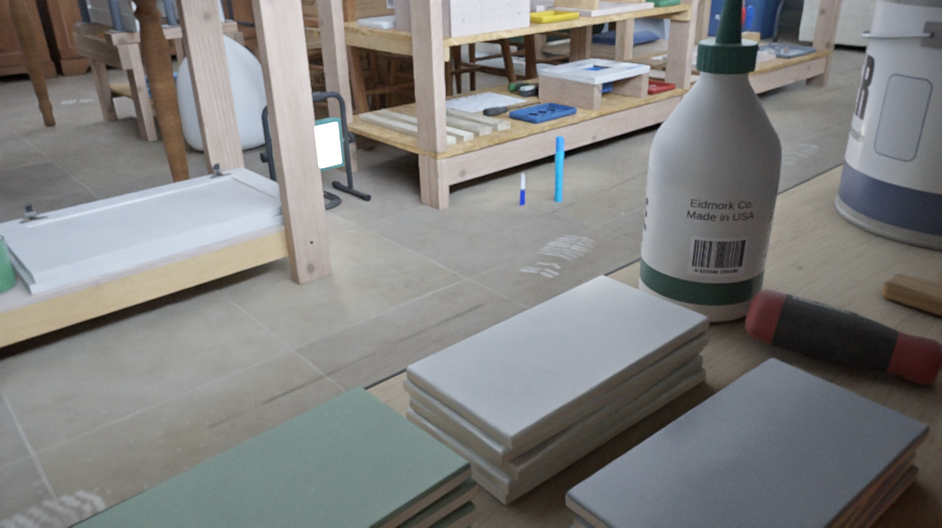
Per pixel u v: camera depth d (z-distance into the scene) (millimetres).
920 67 534
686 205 440
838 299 495
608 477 295
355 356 1388
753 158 423
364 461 284
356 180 2376
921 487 330
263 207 1641
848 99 3258
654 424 376
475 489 284
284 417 1219
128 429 1200
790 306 419
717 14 5068
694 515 275
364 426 304
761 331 425
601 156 2553
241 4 4861
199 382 1321
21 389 1316
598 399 346
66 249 1459
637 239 1871
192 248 1529
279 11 1446
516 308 1548
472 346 375
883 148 574
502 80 3879
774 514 274
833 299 495
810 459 302
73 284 1387
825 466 298
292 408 1241
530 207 2105
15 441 1180
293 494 268
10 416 1242
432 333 1460
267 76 1485
